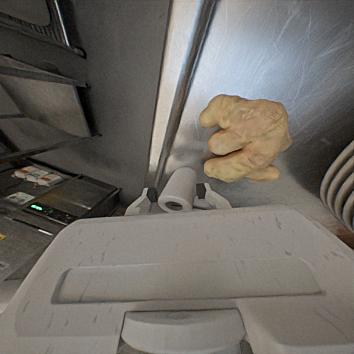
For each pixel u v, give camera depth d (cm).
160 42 63.0
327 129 9.6
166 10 55.0
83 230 8.4
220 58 8.4
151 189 12.8
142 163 136.8
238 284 5.4
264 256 6.0
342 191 9.1
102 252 7.0
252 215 8.0
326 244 6.0
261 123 7.8
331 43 6.8
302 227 7.0
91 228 8.5
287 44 7.2
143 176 154.8
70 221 132.1
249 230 7.2
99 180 196.4
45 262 6.8
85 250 7.2
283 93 8.8
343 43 6.7
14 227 113.6
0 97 122.2
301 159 11.9
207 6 6.3
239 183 16.3
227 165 11.6
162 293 5.4
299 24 6.7
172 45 7.5
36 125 138.8
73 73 86.0
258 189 16.2
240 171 11.2
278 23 6.8
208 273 5.9
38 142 163.5
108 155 143.0
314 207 15.8
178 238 7.2
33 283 6.0
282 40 7.2
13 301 5.6
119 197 224.7
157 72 72.5
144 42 64.6
